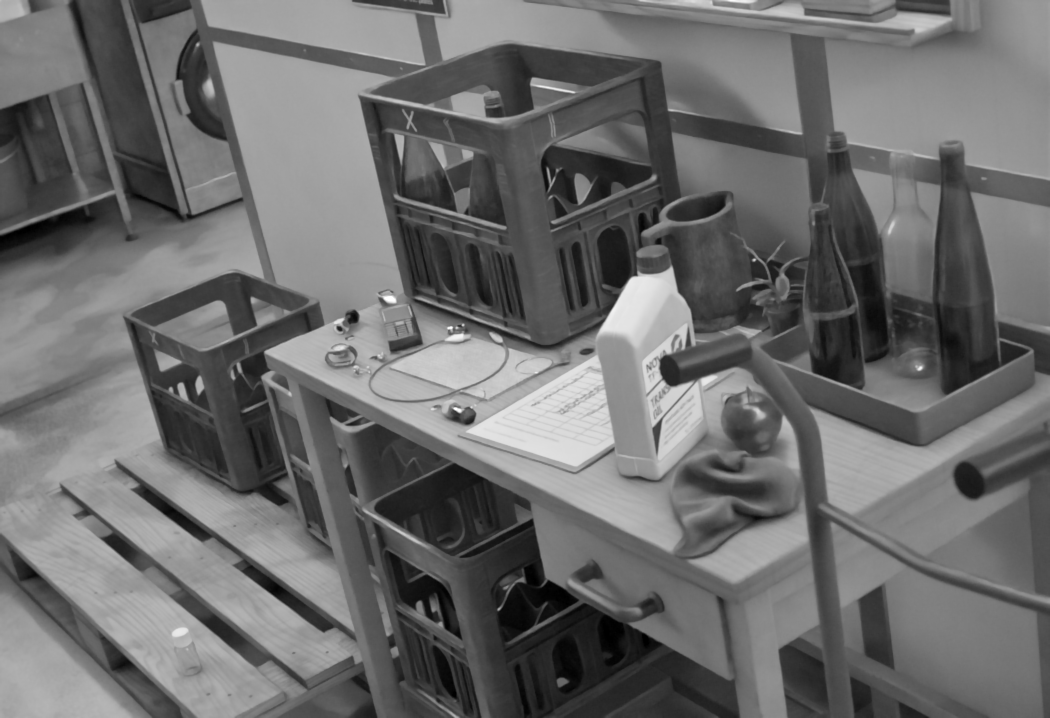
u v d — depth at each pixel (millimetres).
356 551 2827
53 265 5903
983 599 2458
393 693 2946
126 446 4404
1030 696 2458
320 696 3205
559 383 2377
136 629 3267
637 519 2003
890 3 2094
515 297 2510
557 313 2475
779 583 1914
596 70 2613
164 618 3286
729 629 1925
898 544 1617
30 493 4247
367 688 3178
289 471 3441
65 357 5069
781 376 1636
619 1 2442
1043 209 2083
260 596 3298
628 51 2631
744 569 1863
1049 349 2130
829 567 1746
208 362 3566
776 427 2073
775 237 2519
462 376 2456
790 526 1928
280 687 3037
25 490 4269
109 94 6289
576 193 2798
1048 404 2098
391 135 2689
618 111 2469
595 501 2061
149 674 3123
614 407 2058
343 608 3202
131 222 6203
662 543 1944
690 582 1938
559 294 2469
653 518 1999
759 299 2360
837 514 1690
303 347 2678
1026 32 1999
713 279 2398
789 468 1949
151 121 6054
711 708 2723
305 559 3399
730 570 1866
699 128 2562
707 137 2555
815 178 2395
